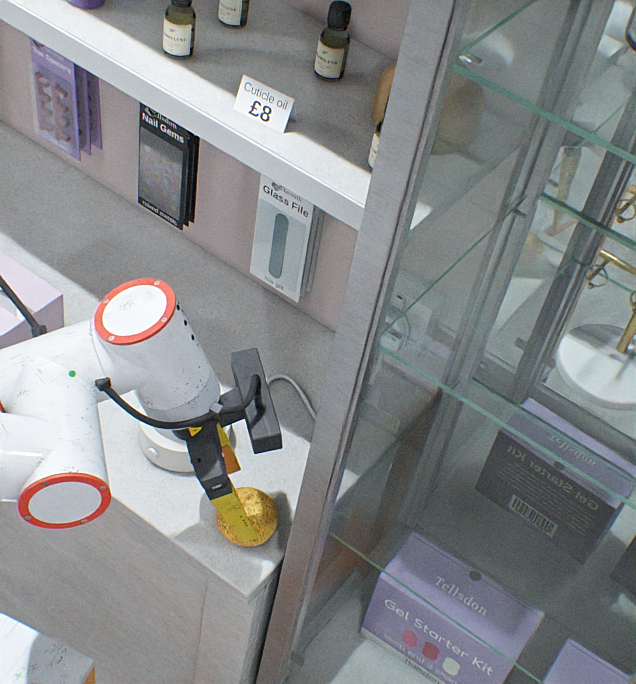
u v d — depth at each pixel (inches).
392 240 33.98
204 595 53.60
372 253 34.67
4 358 40.35
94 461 37.71
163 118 51.10
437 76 29.72
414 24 29.06
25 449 36.81
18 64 64.30
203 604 54.21
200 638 55.81
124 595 59.45
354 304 36.49
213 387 42.94
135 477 51.93
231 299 60.89
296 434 55.10
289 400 56.54
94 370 39.87
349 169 42.10
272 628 52.60
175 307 39.76
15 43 63.38
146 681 64.36
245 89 43.14
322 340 59.78
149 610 58.53
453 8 28.26
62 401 38.74
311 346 59.35
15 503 61.60
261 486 52.64
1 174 65.15
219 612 52.89
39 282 55.81
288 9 49.38
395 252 34.28
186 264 62.26
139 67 44.64
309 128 43.52
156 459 52.12
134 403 54.93
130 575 57.55
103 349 39.84
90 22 46.34
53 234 62.33
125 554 56.50
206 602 53.15
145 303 40.12
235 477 52.77
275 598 50.81
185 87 44.17
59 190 64.94
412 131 31.05
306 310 60.73
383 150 32.08
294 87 45.29
